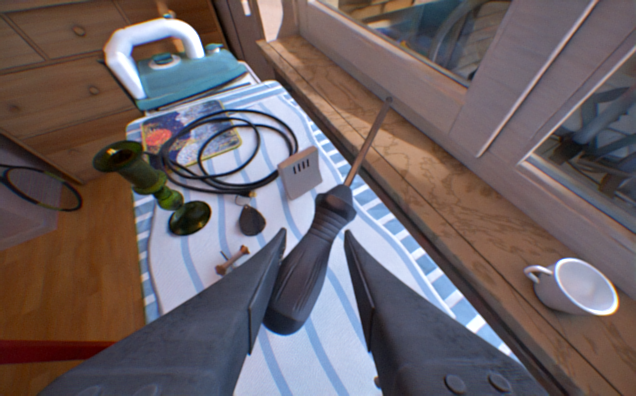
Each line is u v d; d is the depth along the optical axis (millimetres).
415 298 89
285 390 232
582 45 251
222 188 374
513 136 352
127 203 1394
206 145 431
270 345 254
